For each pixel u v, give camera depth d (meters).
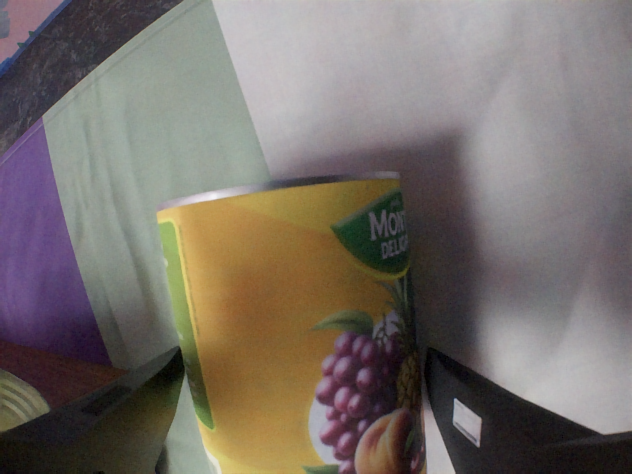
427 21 0.139
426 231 0.149
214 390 0.099
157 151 0.190
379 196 0.100
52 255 0.231
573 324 0.132
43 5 0.200
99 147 0.205
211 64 0.174
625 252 0.122
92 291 0.219
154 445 0.095
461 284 0.146
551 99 0.127
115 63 0.196
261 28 0.163
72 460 0.063
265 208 0.089
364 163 0.154
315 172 0.162
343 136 0.156
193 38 0.176
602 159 0.123
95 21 0.201
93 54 0.203
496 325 0.142
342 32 0.151
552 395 0.136
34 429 0.065
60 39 0.214
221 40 0.171
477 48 0.134
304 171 0.163
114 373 0.209
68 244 0.223
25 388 0.156
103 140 0.203
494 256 0.140
